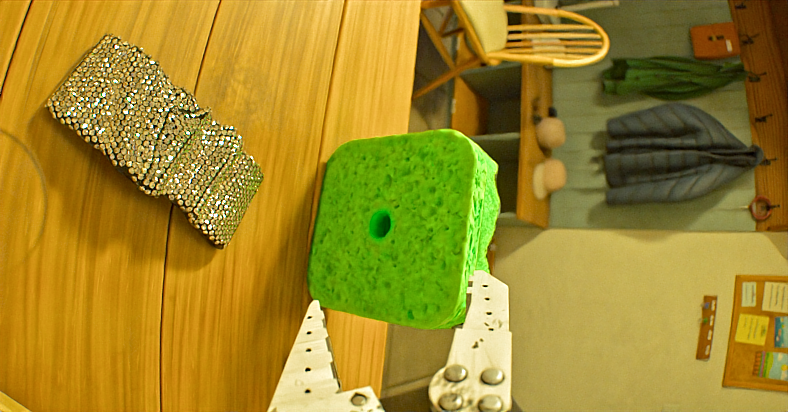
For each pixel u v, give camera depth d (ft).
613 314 5.946
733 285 4.819
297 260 0.795
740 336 4.568
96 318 0.475
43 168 0.417
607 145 6.047
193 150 0.552
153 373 0.542
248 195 0.659
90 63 0.438
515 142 6.349
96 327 0.474
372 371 0.973
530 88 6.141
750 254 4.721
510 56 4.874
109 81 0.451
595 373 5.918
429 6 4.613
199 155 0.557
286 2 0.754
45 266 0.418
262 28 0.713
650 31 6.098
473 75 6.844
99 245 0.487
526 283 6.938
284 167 0.769
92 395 0.454
